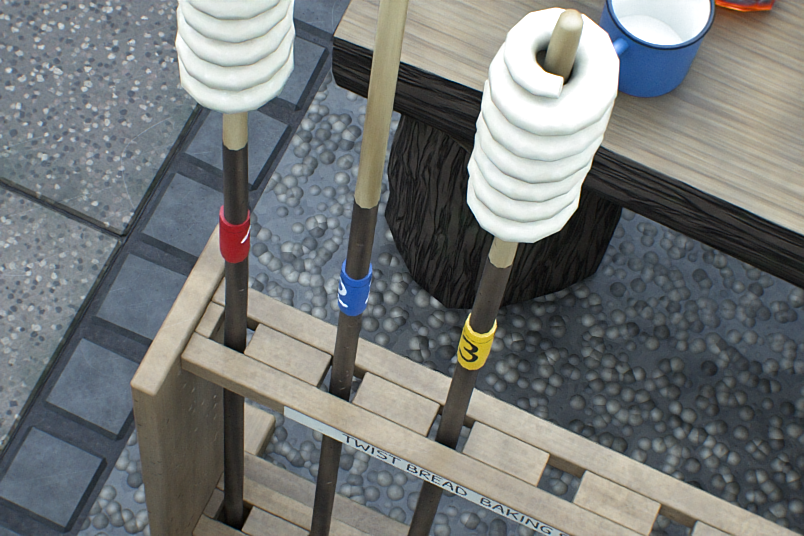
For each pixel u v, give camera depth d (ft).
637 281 6.147
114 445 5.778
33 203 6.090
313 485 5.560
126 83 6.313
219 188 6.193
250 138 6.264
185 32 3.021
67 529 5.642
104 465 5.743
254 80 3.065
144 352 5.920
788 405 5.998
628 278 6.149
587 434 5.899
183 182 6.168
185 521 5.152
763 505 5.843
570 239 5.720
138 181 6.156
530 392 5.946
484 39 4.839
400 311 6.032
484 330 3.605
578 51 2.776
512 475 4.107
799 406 5.999
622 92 4.802
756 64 4.871
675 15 4.839
